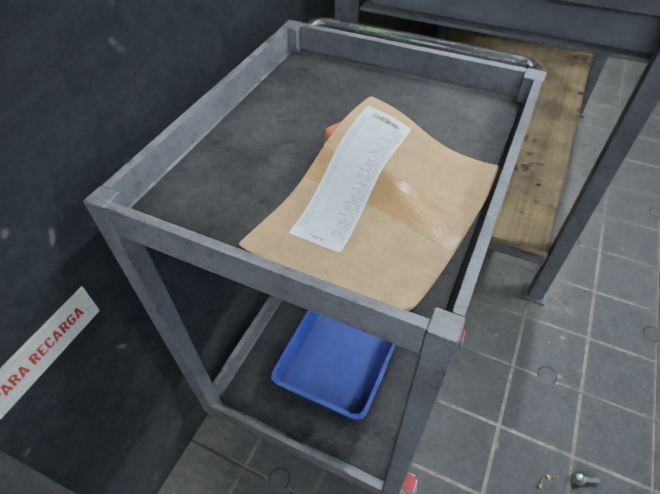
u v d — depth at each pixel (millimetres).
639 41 845
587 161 1733
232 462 1076
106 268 669
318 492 1033
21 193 513
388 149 593
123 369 781
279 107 726
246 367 1080
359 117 624
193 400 1053
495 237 1241
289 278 467
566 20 870
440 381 479
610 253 1453
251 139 675
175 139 635
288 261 526
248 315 1183
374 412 1008
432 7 956
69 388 678
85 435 745
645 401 1152
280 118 707
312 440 973
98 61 549
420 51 754
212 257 506
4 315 542
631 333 1273
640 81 851
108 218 548
